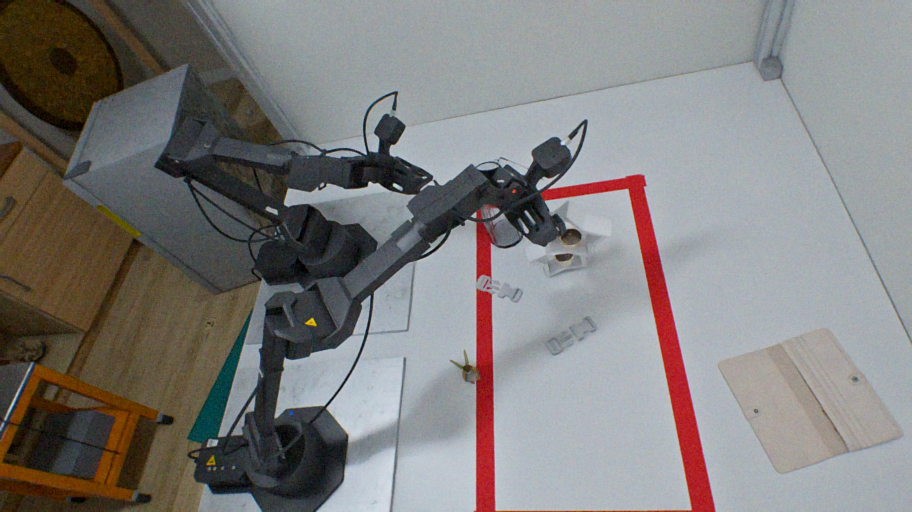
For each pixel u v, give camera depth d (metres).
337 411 0.985
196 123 0.910
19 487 1.766
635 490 0.782
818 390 0.778
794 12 1.037
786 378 0.806
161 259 2.680
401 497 0.873
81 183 1.746
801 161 1.016
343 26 1.163
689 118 1.157
